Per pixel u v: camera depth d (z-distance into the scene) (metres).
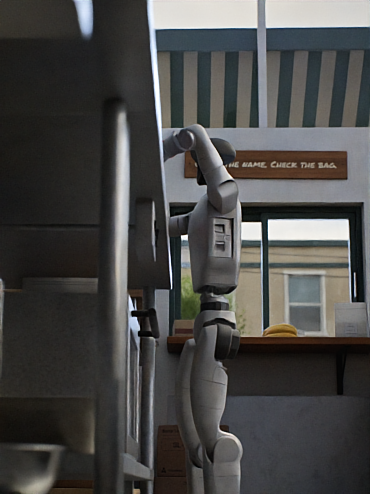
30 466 1.207
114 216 1.453
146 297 2.857
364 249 4.738
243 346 4.419
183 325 4.406
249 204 4.824
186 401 2.815
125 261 1.534
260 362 4.618
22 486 1.207
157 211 2.095
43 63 1.370
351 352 4.572
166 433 4.313
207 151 2.692
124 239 1.539
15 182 1.906
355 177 4.786
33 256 2.516
